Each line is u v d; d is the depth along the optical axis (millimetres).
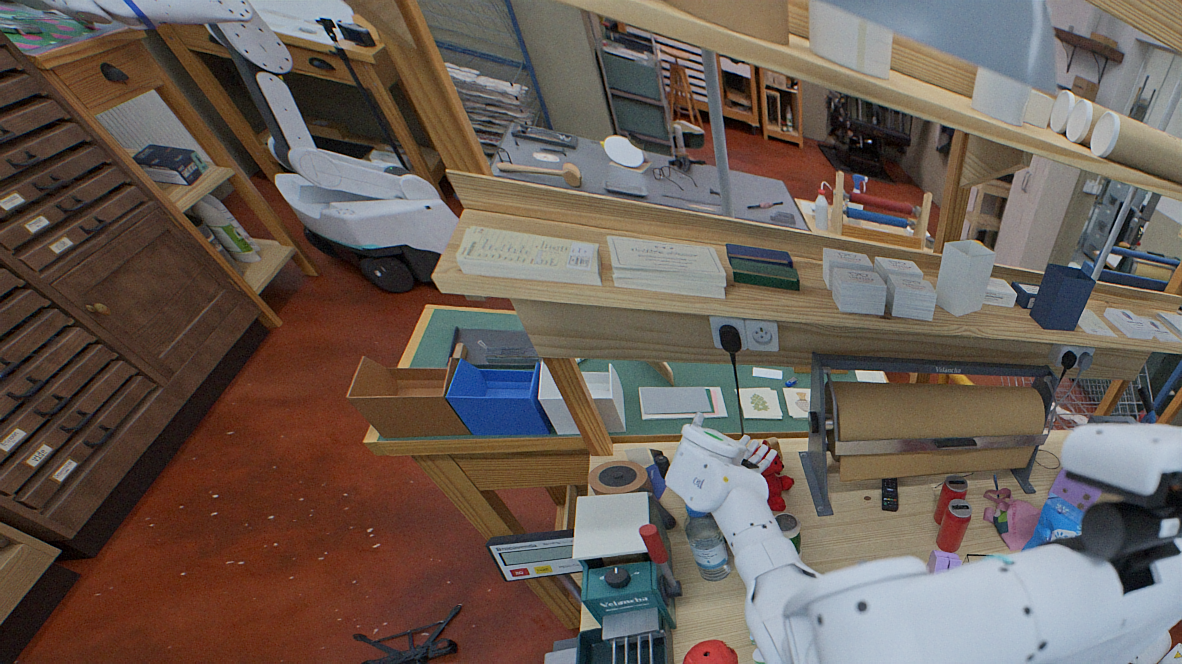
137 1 1561
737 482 639
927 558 1144
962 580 328
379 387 959
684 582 923
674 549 964
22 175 1411
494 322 1248
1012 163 749
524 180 1810
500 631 1572
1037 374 1227
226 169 2018
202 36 2343
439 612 1557
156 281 1655
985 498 1357
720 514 630
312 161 2110
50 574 1295
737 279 761
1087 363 1329
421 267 2466
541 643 1584
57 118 1468
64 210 1440
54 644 1248
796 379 1453
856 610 312
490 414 983
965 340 1186
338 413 1921
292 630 1413
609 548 726
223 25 1789
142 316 1595
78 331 1423
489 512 1172
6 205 1322
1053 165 4091
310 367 2025
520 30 3017
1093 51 3690
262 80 1927
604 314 838
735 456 699
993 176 813
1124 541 322
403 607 1536
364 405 884
